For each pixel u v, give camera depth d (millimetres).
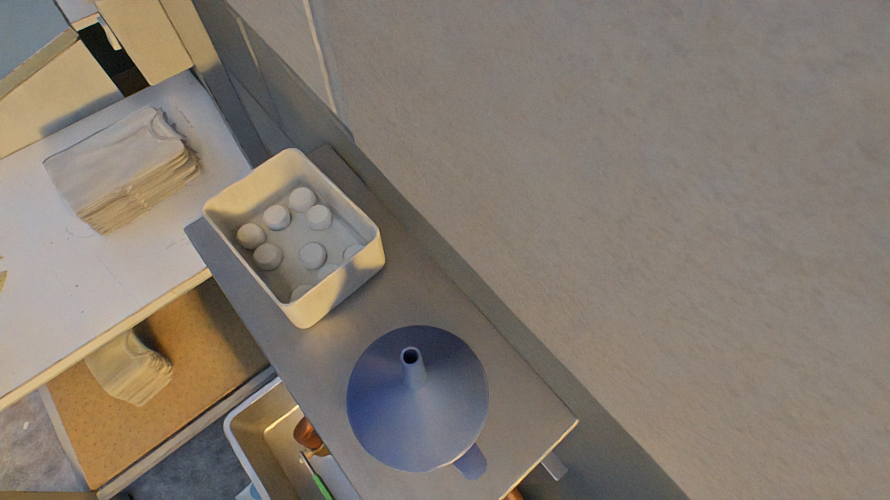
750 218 144
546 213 237
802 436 181
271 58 503
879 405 144
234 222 440
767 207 137
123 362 1200
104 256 810
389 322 414
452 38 214
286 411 1030
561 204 222
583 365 310
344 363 396
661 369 236
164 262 806
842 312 137
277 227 442
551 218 236
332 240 447
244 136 680
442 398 333
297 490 967
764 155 129
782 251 141
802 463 190
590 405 342
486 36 194
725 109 130
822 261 133
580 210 213
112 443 1231
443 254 411
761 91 119
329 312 417
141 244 822
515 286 324
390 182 412
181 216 851
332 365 395
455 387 345
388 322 414
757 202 139
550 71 176
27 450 1377
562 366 341
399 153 353
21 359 722
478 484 354
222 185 884
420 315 417
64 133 939
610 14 142
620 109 160
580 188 203
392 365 340
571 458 466
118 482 1203
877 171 108
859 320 134
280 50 458
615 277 221
